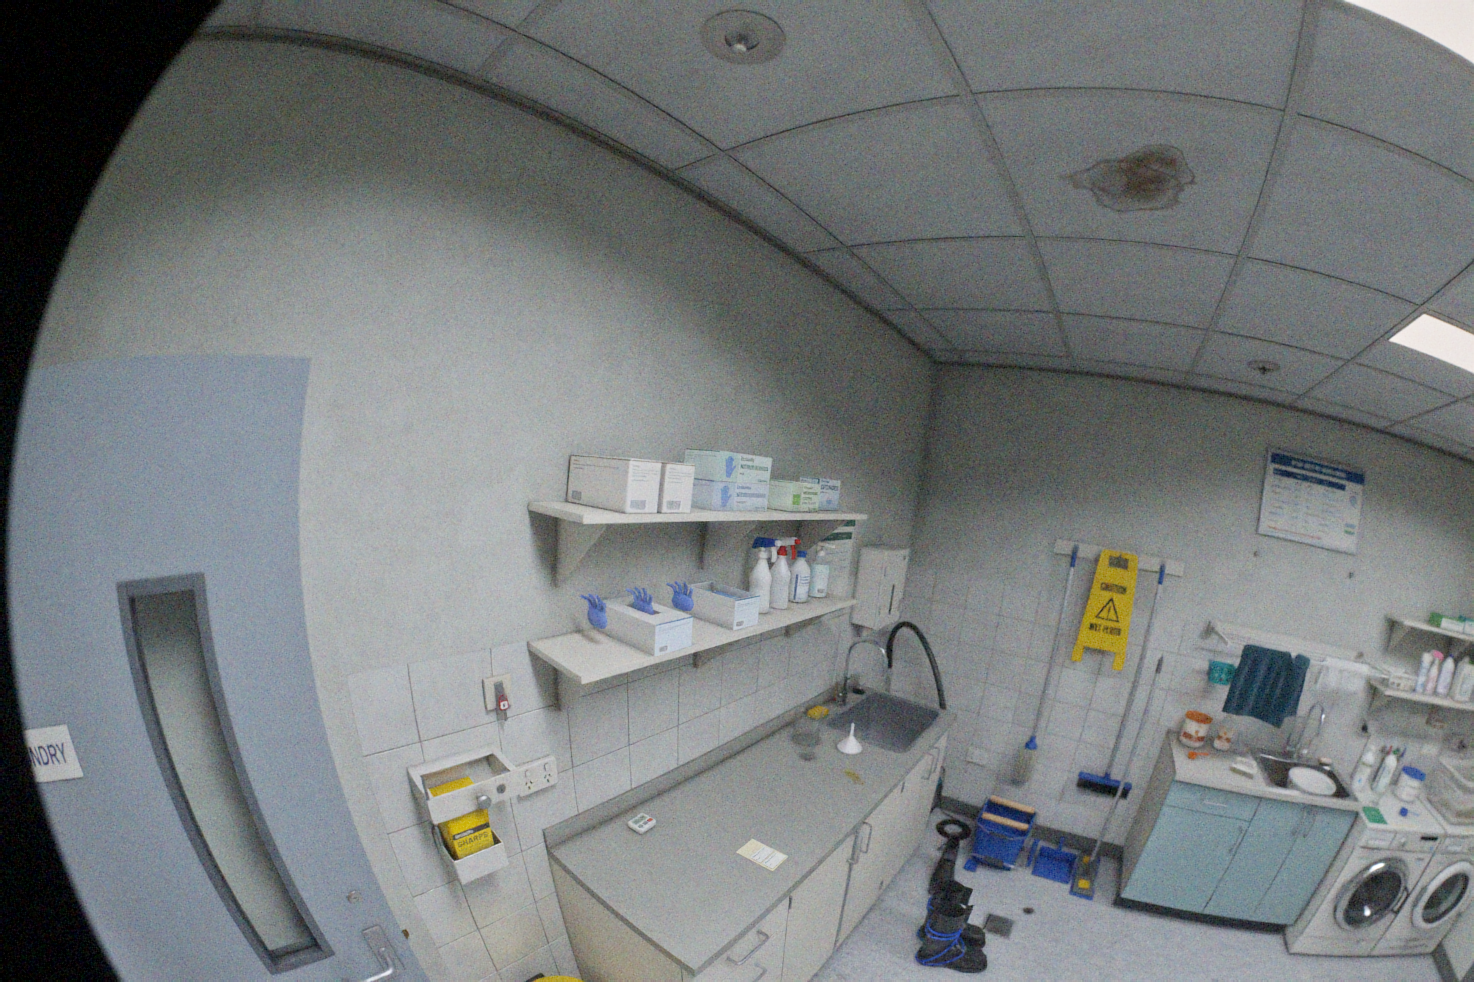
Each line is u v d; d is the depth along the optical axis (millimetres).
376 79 344
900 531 2822
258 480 363
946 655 2953
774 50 591
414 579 768
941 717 2357
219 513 310
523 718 1035
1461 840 946
